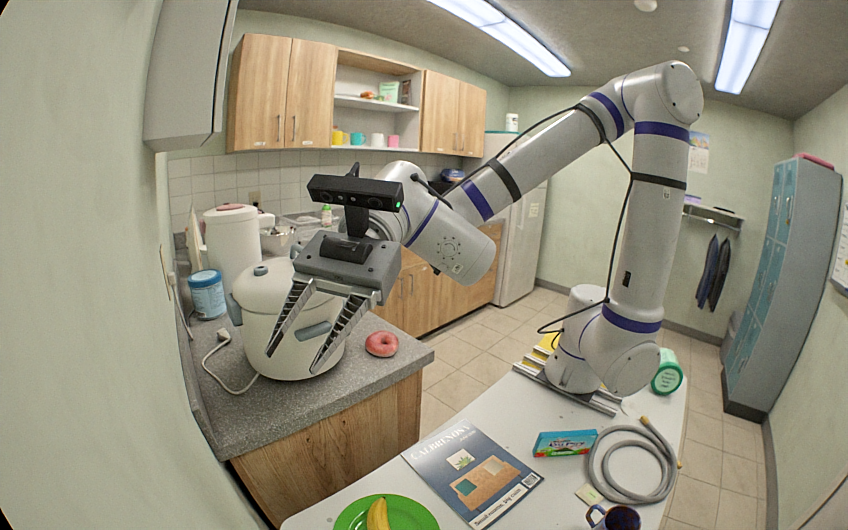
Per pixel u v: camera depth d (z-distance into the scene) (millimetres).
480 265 520
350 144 1975
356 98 1767
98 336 92
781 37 483
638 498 425
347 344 768
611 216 2910
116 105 142
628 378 576
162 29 264
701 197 2168
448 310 2522
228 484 353
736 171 1832
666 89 399
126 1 85
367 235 413
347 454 659
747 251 1879
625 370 567
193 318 777
